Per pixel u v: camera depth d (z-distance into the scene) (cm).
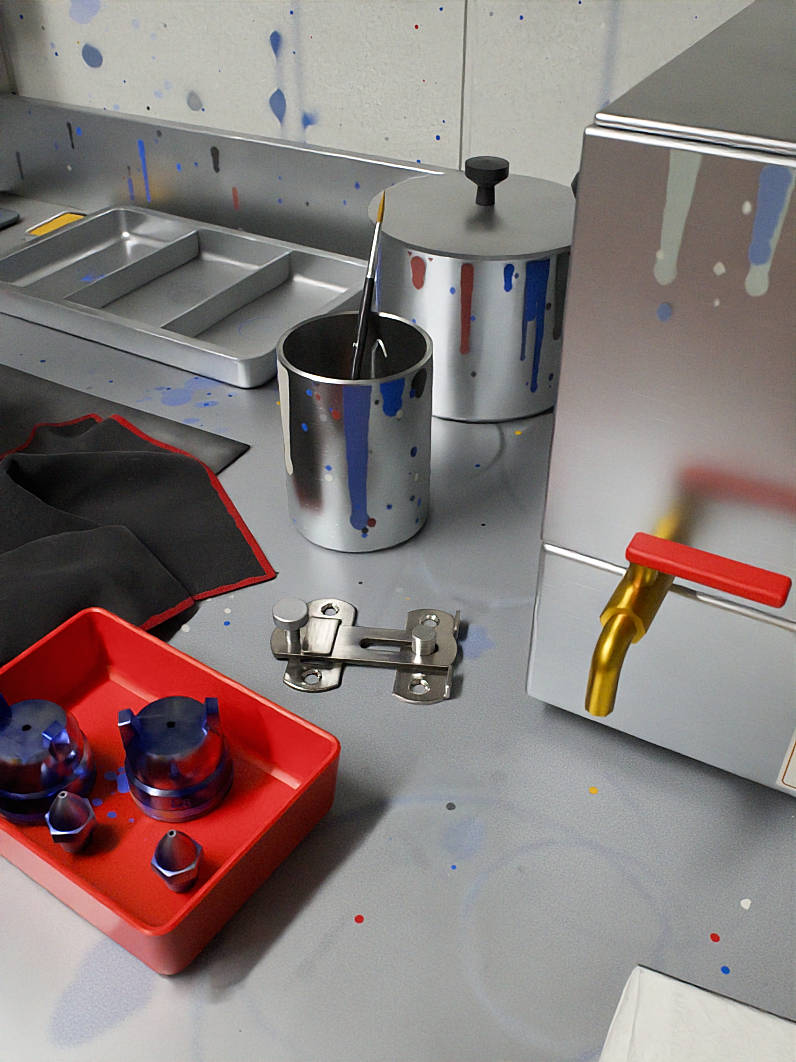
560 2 64.9
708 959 35.0
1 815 39.2
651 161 28.5
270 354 64.7
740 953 35.2
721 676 37.3
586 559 37.5
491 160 59.2
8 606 46.0
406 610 49.3
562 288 58.9
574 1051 32.5
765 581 31.3
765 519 32.9
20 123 89.9
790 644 35.1
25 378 66.9
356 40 73.0
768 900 36.8
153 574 49.0
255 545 53.1
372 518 51.2
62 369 68.4
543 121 69.7
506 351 59.7
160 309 75.0
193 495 56.4
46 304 70.5
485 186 59.5
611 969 34.8
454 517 55.2
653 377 32.1
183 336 66.1
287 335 50.4
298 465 50.8
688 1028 33.0
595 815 39.8
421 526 54.0
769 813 39.9
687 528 34.6
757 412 31.1
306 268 78.1
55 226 86.1
